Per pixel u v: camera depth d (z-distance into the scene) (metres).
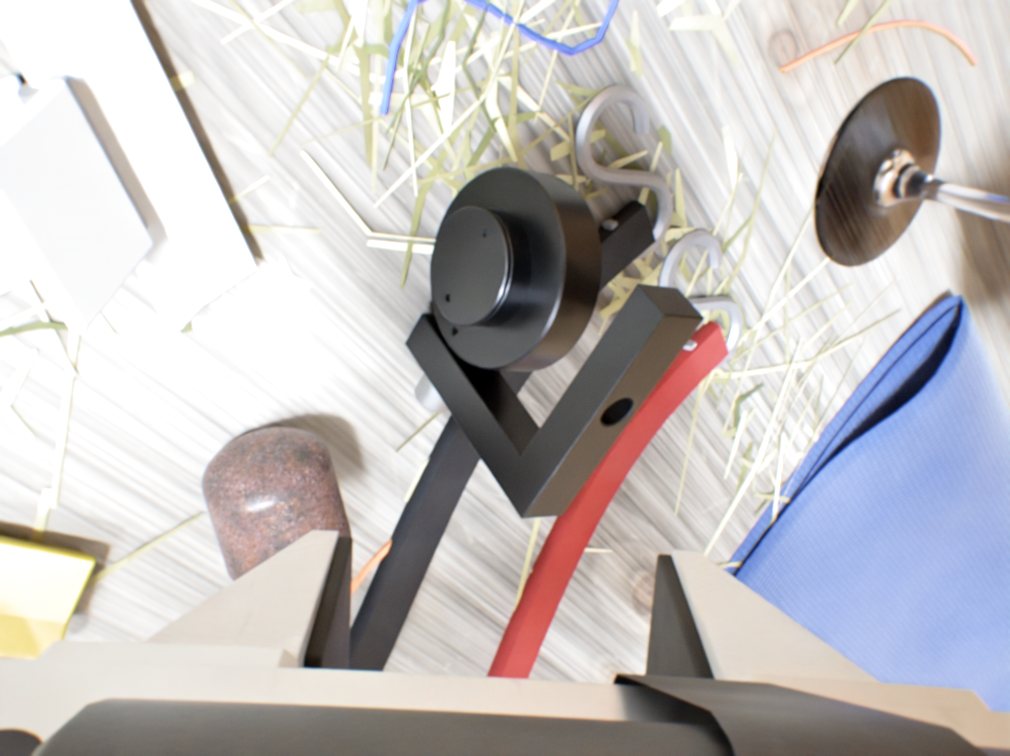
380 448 0.389
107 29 0.275
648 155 0.417
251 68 0.311
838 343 0.541
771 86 0.445
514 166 0.380
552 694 0.096
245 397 0.348
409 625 0.430
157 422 0.333
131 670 0.096
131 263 0.280
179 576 0.358
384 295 0.366
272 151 0.323
